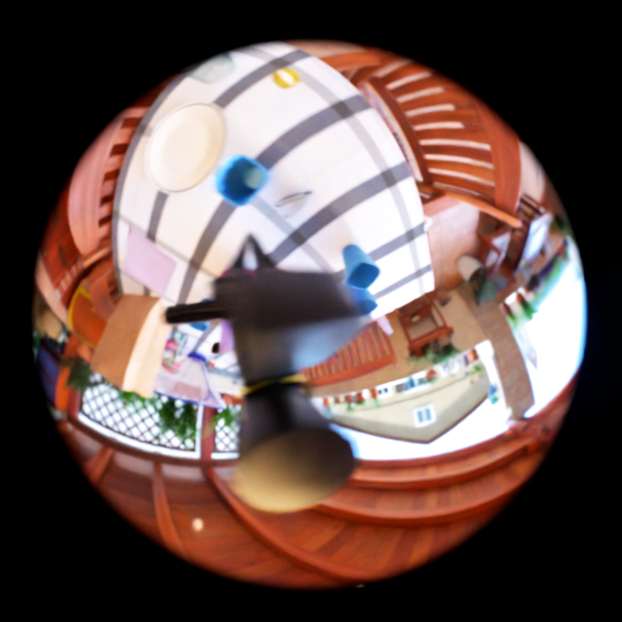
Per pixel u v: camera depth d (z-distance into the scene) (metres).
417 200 0.205
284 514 0.465
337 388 2.191
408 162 0.274
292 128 0.111
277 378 0.104
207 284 0.367
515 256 0.513
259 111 0.073
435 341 1.362
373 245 0.310
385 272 0.379
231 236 0.268
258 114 0.078
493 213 0.129
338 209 0.242
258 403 0.073
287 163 0.165
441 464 0.698
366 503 0.544
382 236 0.289
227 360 0.895
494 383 0.809
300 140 0.131
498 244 0.631
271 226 0.264
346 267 0.281
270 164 0.163
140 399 0.680
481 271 0.919
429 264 0.347
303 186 0.203
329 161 0.164
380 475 0.999
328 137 0.126
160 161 0.081
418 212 0.227
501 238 0.555
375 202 0.225
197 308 0.100
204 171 0.137
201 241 0.261
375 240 0.298
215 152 0.115
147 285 0.297
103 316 0.251
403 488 0.591
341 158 0.159
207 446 1.011
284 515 0.451
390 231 0.276
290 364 0.056
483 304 1.104
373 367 0.999
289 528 0.296
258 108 0.067
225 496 0.485
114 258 0.188
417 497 0.383
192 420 1.006
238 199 0.155
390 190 0.199
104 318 0.261
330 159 0.161
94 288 0.153
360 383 1.986
